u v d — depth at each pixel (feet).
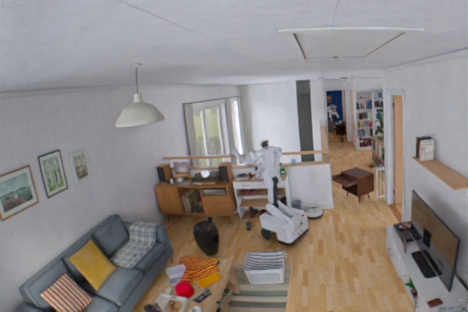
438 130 7.761
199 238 8.805
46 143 4.173
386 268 8.918
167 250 7.874
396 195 14.459
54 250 3.482
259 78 17.572
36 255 2.618
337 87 31.450
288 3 2.334
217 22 2.648
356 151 27.320
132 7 1.583
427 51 6.554
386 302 7.094
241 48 4.629
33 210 3.057
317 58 7.418
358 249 10.310
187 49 3.945
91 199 6.228
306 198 14.095
